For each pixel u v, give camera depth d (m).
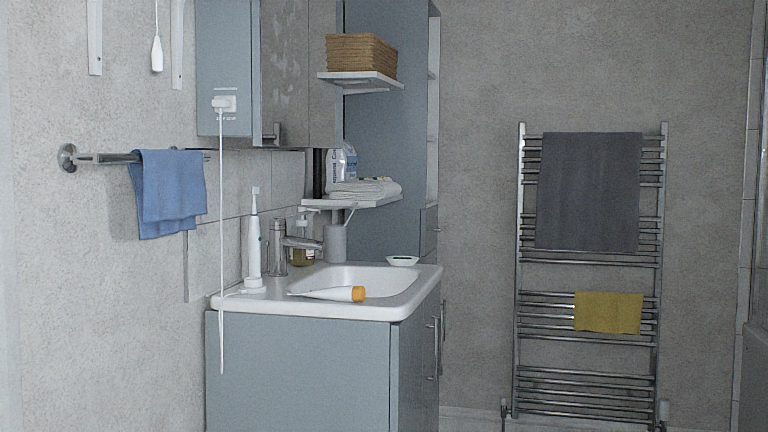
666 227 2.587
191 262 1.461
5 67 0.937
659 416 2.566
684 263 2.583
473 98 2.709
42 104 1.028
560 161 2.542
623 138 2.491
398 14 2.429
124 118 1.228
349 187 2.099
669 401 2.554
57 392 1.078
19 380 0.979
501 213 2.723
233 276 1.662
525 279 2.724
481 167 2.725
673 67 2.533
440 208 2.777
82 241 1.126
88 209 1.138
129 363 1.265
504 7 2.653
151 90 1.310
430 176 2.739
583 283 2.674
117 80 1.205
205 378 1.555
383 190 2.063
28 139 1.002
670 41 2.528
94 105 1.146
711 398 2.602
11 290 0.959
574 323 2.590
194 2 1.458
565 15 2.604
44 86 1.031
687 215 2.566
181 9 1.368
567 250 2.578
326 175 2.308
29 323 1.015
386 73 2.234
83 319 1.134
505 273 2.740
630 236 2.505
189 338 1.479
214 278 1.566
